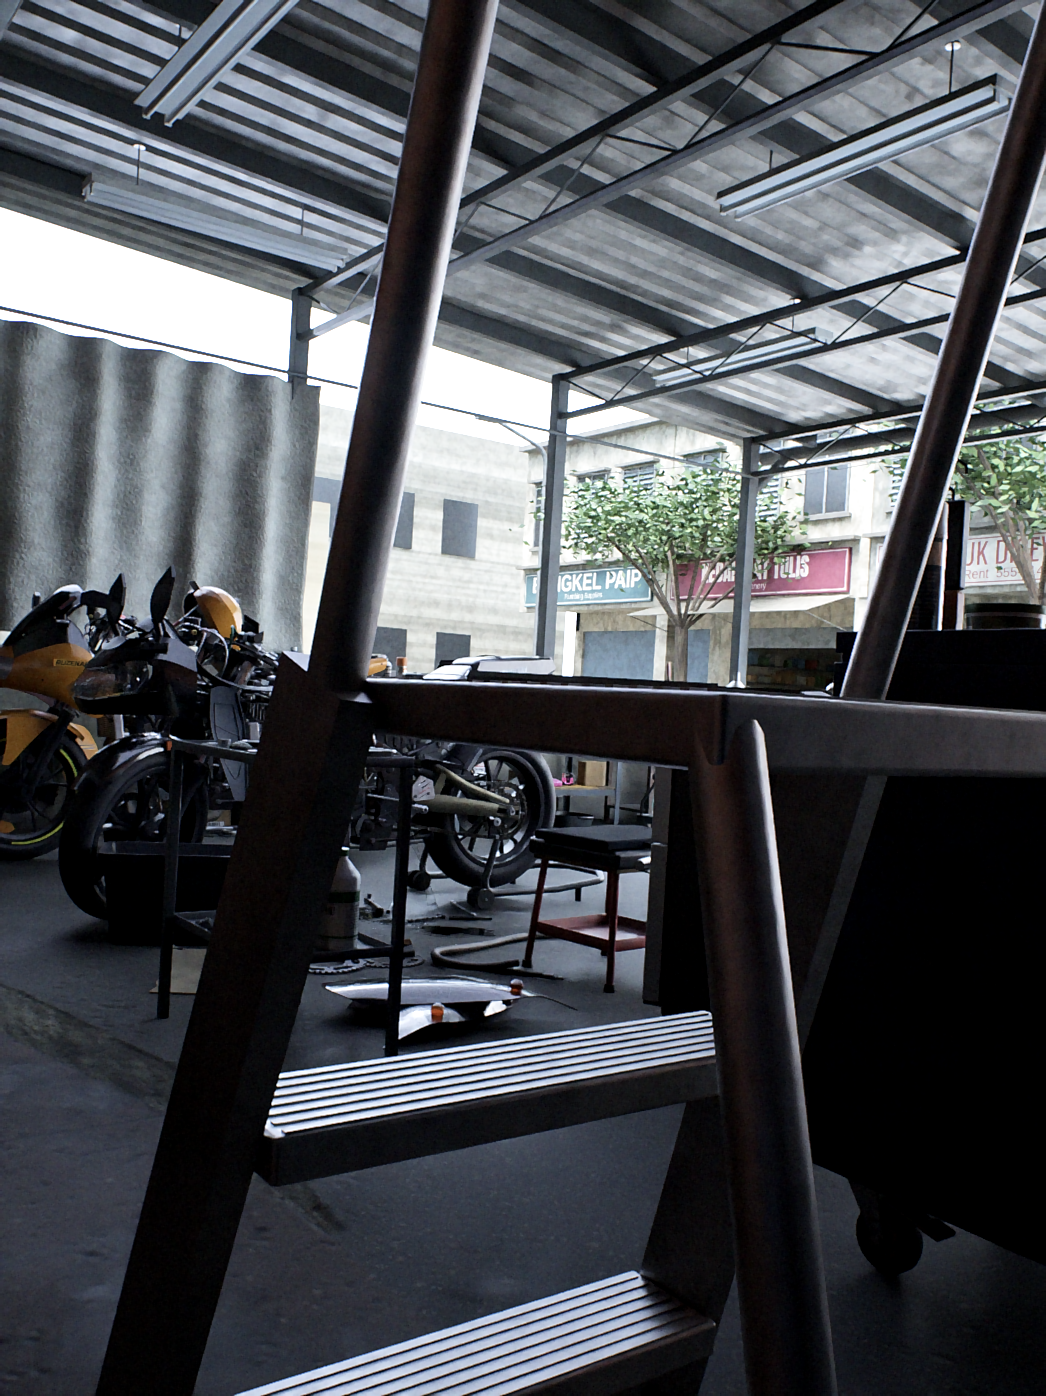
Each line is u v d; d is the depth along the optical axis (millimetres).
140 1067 2385
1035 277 5653
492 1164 1987
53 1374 1322
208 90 4341
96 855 3590
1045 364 7003
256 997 487
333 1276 1578
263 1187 1844
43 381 5868
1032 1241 1451
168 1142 546
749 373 6432
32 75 4736
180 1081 542
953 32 3317
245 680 3874
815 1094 1726
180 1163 533
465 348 7782
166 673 3632
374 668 5682
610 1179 1953
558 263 6211
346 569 456
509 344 7270
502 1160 2007
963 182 4950
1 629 5803
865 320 6354
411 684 449
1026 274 5608
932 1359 1458
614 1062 632
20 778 4839
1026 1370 1445
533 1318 743
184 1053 541
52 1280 1526
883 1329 1523
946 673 1579
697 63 4285
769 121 3875
